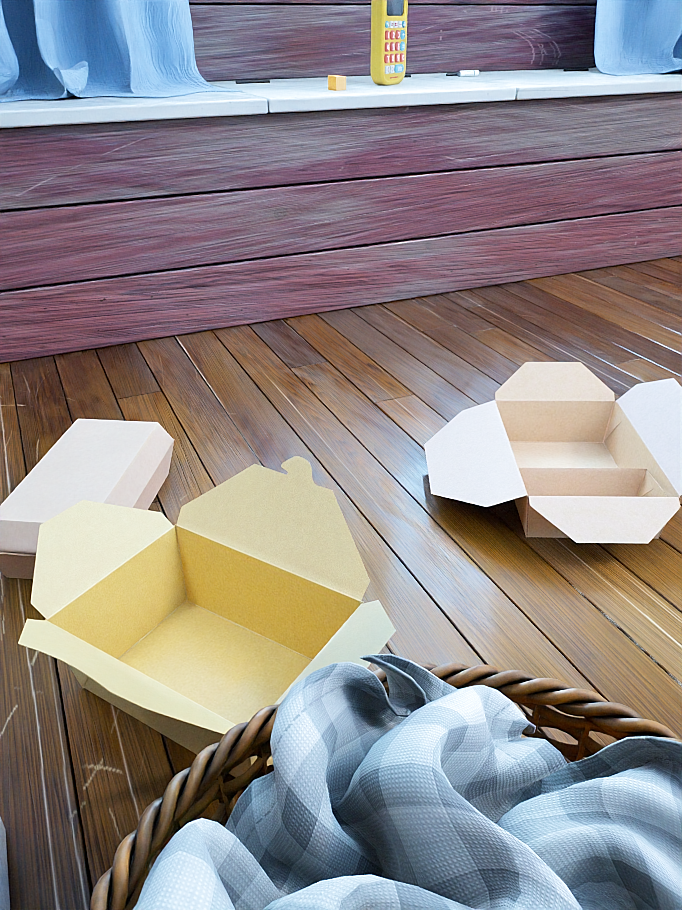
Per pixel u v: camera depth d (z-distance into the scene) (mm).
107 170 996
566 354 1077
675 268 1443
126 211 1031
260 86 1206
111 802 464
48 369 1039
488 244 1308
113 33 1085
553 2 1498
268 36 1306
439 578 648
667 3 1428
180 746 500
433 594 630
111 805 462
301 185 1119
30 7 1073
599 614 609
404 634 590
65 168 974
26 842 442
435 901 224
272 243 1141
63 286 1042
